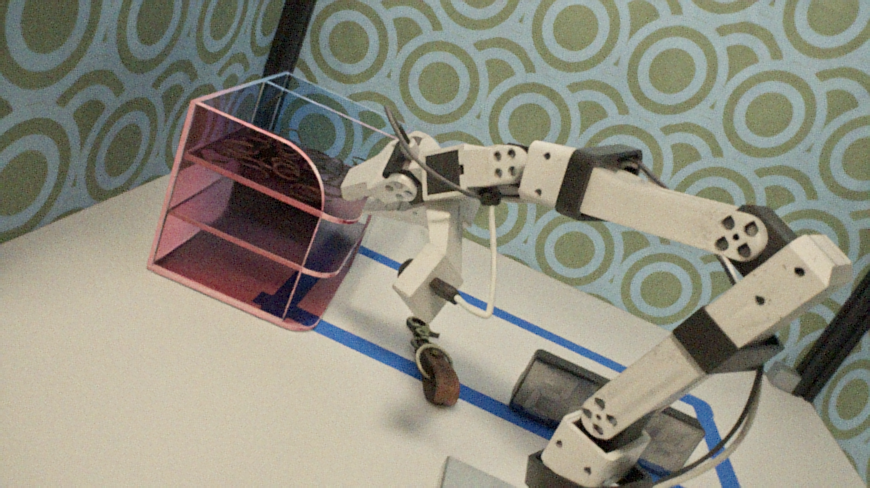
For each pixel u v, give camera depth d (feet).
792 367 2.982
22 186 1.650
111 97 1.849
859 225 2.736
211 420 1.422
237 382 1.561
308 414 1.561
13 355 1.363
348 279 2.235
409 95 2.873
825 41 2.540
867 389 2.627
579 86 2.744
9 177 1.589
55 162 1.735
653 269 2.942
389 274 2.393
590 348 2.518
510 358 2.197
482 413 1.850
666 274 2.940
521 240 3.001
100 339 1.506
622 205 1.103
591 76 2.723
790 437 2.525
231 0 2.282
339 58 2.872
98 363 1.438
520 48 2.734
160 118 2.168
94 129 1.838
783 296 0.936
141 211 2.087
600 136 2.795
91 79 1.727
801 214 2.761
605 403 1.125
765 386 2.892
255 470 1.349
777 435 2.494
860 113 2.600
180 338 1.620
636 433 1.199
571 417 1.197
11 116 1.505
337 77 2.901
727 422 2.422
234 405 1.490
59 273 1.656
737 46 2.596
